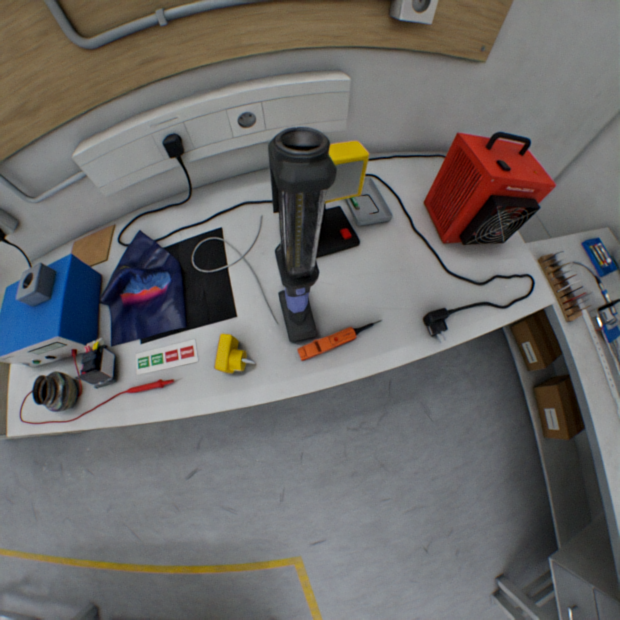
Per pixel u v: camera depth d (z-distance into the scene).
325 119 0.448
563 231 0.891
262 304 0.476
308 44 0.312
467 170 0.367
